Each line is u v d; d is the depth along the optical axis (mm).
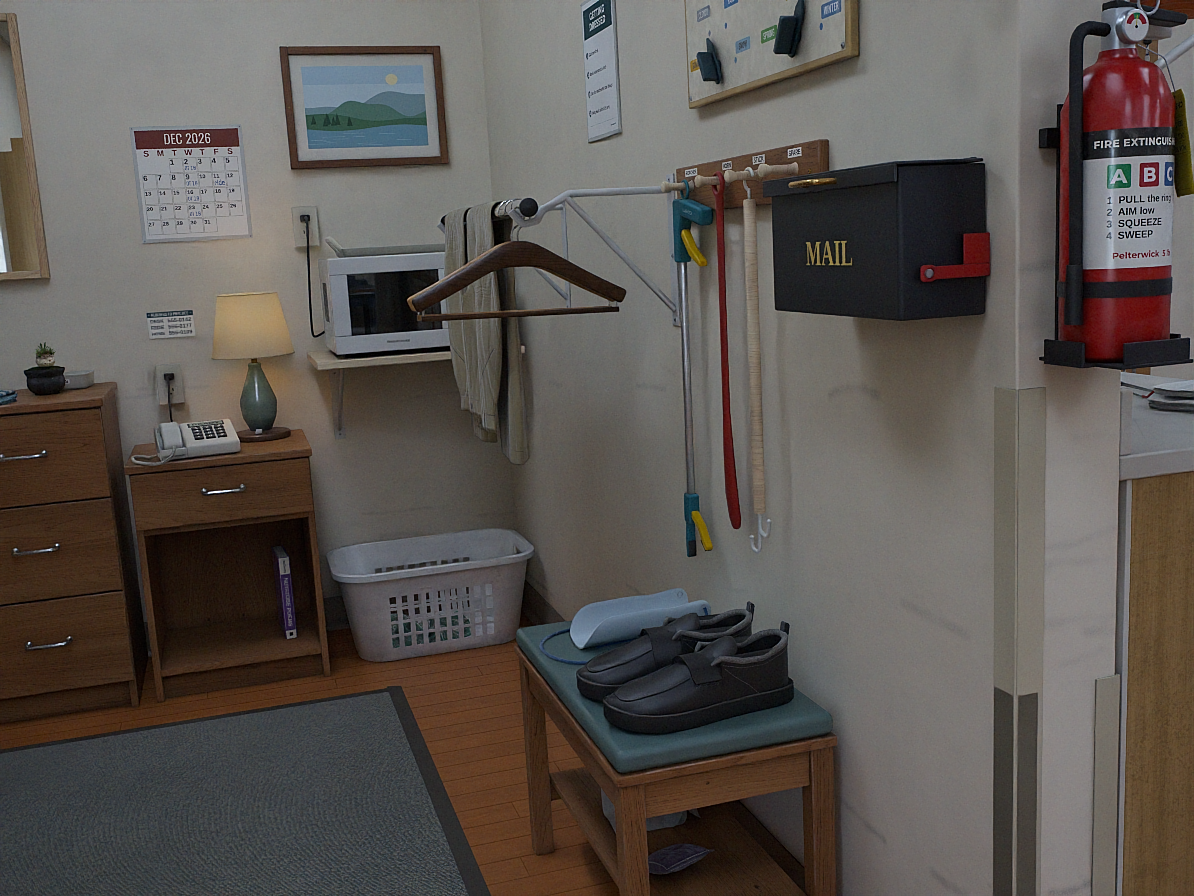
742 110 1886
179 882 2212
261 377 3328
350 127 3473
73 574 3008
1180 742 1458
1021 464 1310
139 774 2694
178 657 3226
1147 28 1174
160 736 2906
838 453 1700
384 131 3504
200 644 3327
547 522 3396
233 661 3184
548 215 3048
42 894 2195
